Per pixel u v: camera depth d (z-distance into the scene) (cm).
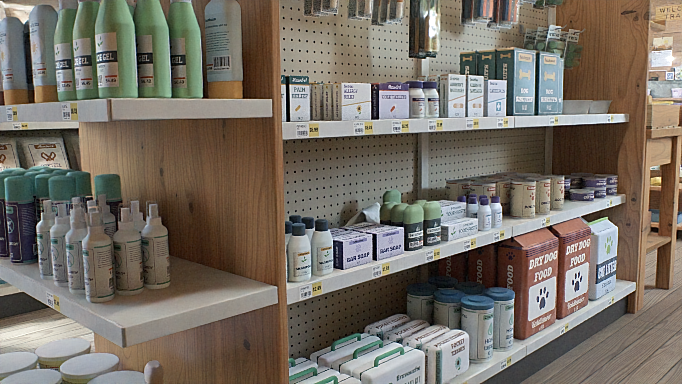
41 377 134.0
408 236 144.1
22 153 266.3
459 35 203.8
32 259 124.3
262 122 104.5
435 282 182.5
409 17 169.4
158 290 104.5
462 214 165.7
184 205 125.1
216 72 100.9
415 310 175.1
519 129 237.5
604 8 234.7
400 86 136.6
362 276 130.0
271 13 100.3
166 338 136.4
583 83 243.6
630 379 180.8
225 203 114.7
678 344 206.9
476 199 170.2
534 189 185.3
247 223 110.5
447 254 152.0
